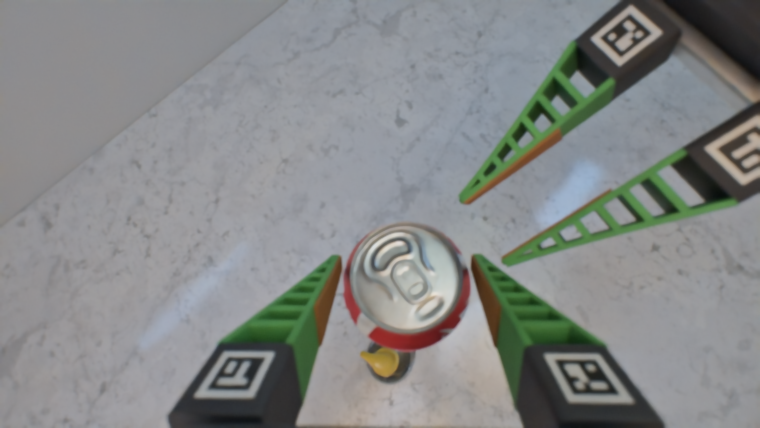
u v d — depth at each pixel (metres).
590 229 0.532
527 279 0.516
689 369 0.458
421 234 0.155
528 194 0.561
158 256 0.586
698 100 0.589
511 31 0.677
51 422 0.511
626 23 0.111
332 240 0.566
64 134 0.613
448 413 0.467
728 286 0.487
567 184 0.560
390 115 0.637
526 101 0.620
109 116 0.649
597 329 0.485
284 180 0.612
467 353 0.490
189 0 0.620
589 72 0.129
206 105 0.686
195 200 0.615
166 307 0.554
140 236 0.602
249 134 0.653
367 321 0.143
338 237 0.567
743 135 0.097
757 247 0.501
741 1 0.093
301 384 0.101
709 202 0.108
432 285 0.145
